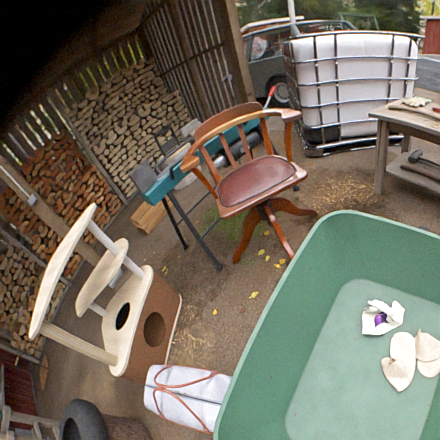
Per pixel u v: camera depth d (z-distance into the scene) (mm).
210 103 1584
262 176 957
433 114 938
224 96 1475
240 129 855
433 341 853
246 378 611
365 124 1575
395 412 796
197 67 1013
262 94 2124
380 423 785
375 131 1680
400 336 870
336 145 1695
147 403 823
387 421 787
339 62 943
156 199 802
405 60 990
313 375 828
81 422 540
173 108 1415
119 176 1402
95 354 656
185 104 1597
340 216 763
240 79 1186
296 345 775
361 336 874
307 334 814
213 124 736
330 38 740
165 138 1653
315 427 775
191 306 1297
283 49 994
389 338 874
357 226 788
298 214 1404
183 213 985
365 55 904
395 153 1809
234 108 730
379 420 788
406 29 4675
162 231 1511
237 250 1317
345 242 832
